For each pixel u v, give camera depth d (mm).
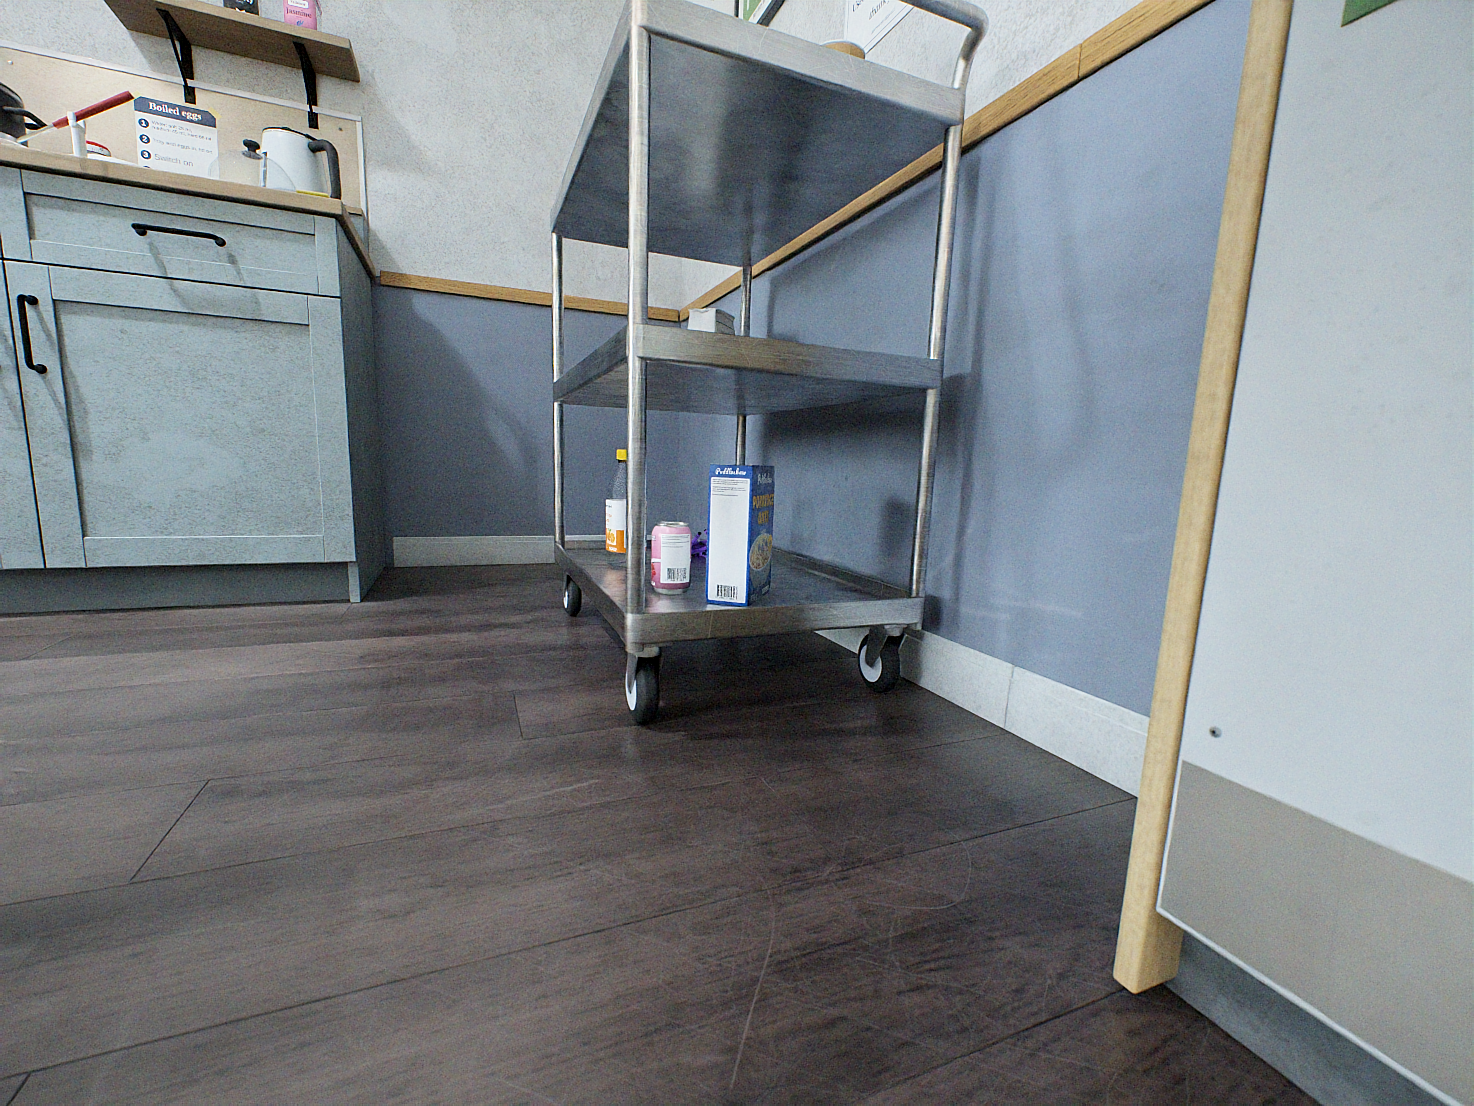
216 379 1384
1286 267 357
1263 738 374
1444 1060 307
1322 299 343
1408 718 316
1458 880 301
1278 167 359
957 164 906
